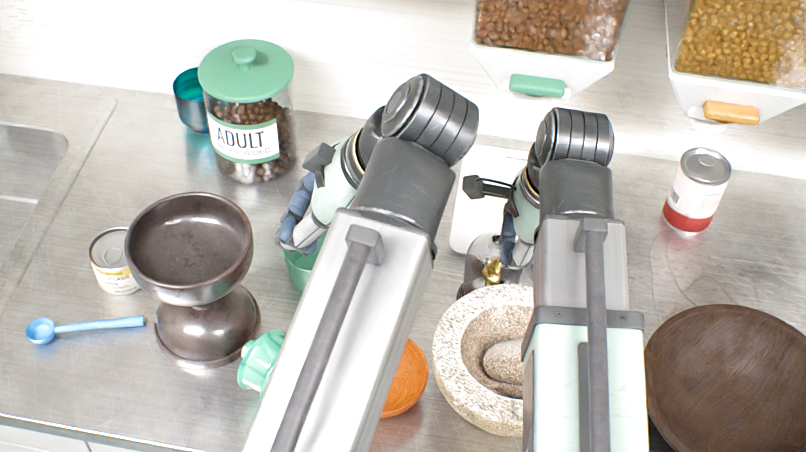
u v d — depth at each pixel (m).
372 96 1.442
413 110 0.679
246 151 1.314
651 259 1.302
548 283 0.739
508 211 1.033
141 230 1.099
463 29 1.316
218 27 1.386
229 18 1.370
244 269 1.065
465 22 1.306
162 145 1.426
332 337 0.577
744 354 1.163
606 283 0.739
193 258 1.109
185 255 1.112
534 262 0.811
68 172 1.379
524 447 0.721
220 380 1.152
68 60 1.488
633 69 1.318
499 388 1.107
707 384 1.151
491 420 1.004
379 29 1.341
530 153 0.878
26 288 1.237
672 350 1.147
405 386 1.138
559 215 0.770
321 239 1.265
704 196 1.271
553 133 0.821
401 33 1.340
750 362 1.160
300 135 1.449
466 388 1.025
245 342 1.173
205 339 1.141
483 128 1.455
